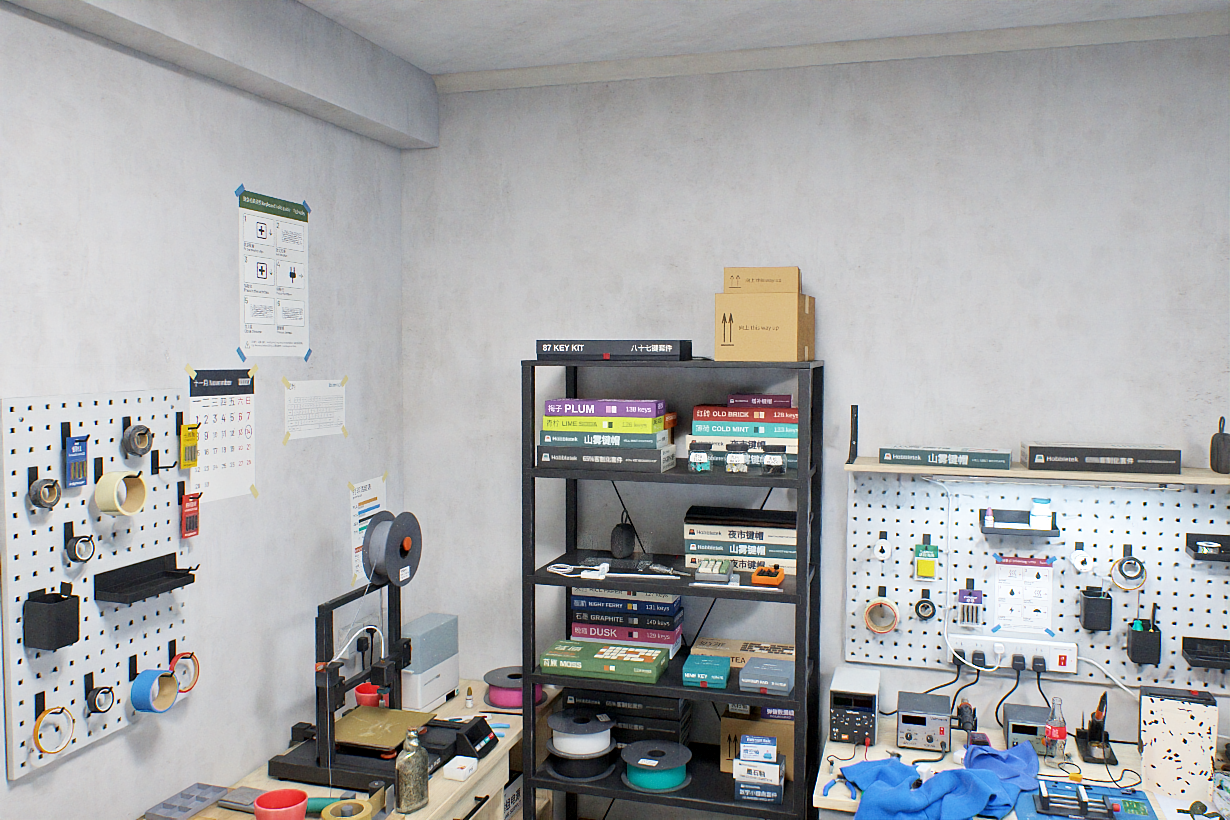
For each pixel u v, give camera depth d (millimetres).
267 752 2678
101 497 2023
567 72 3093
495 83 3174
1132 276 2700
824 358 2944
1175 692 2614
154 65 2239
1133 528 2714
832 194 2912
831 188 2912
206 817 2217
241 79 2425
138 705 2131
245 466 2567
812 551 2937
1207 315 2655
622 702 2987
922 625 2885
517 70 3115
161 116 2262
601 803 3219
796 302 2594
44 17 1957
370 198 3124
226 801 2259
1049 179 2746
